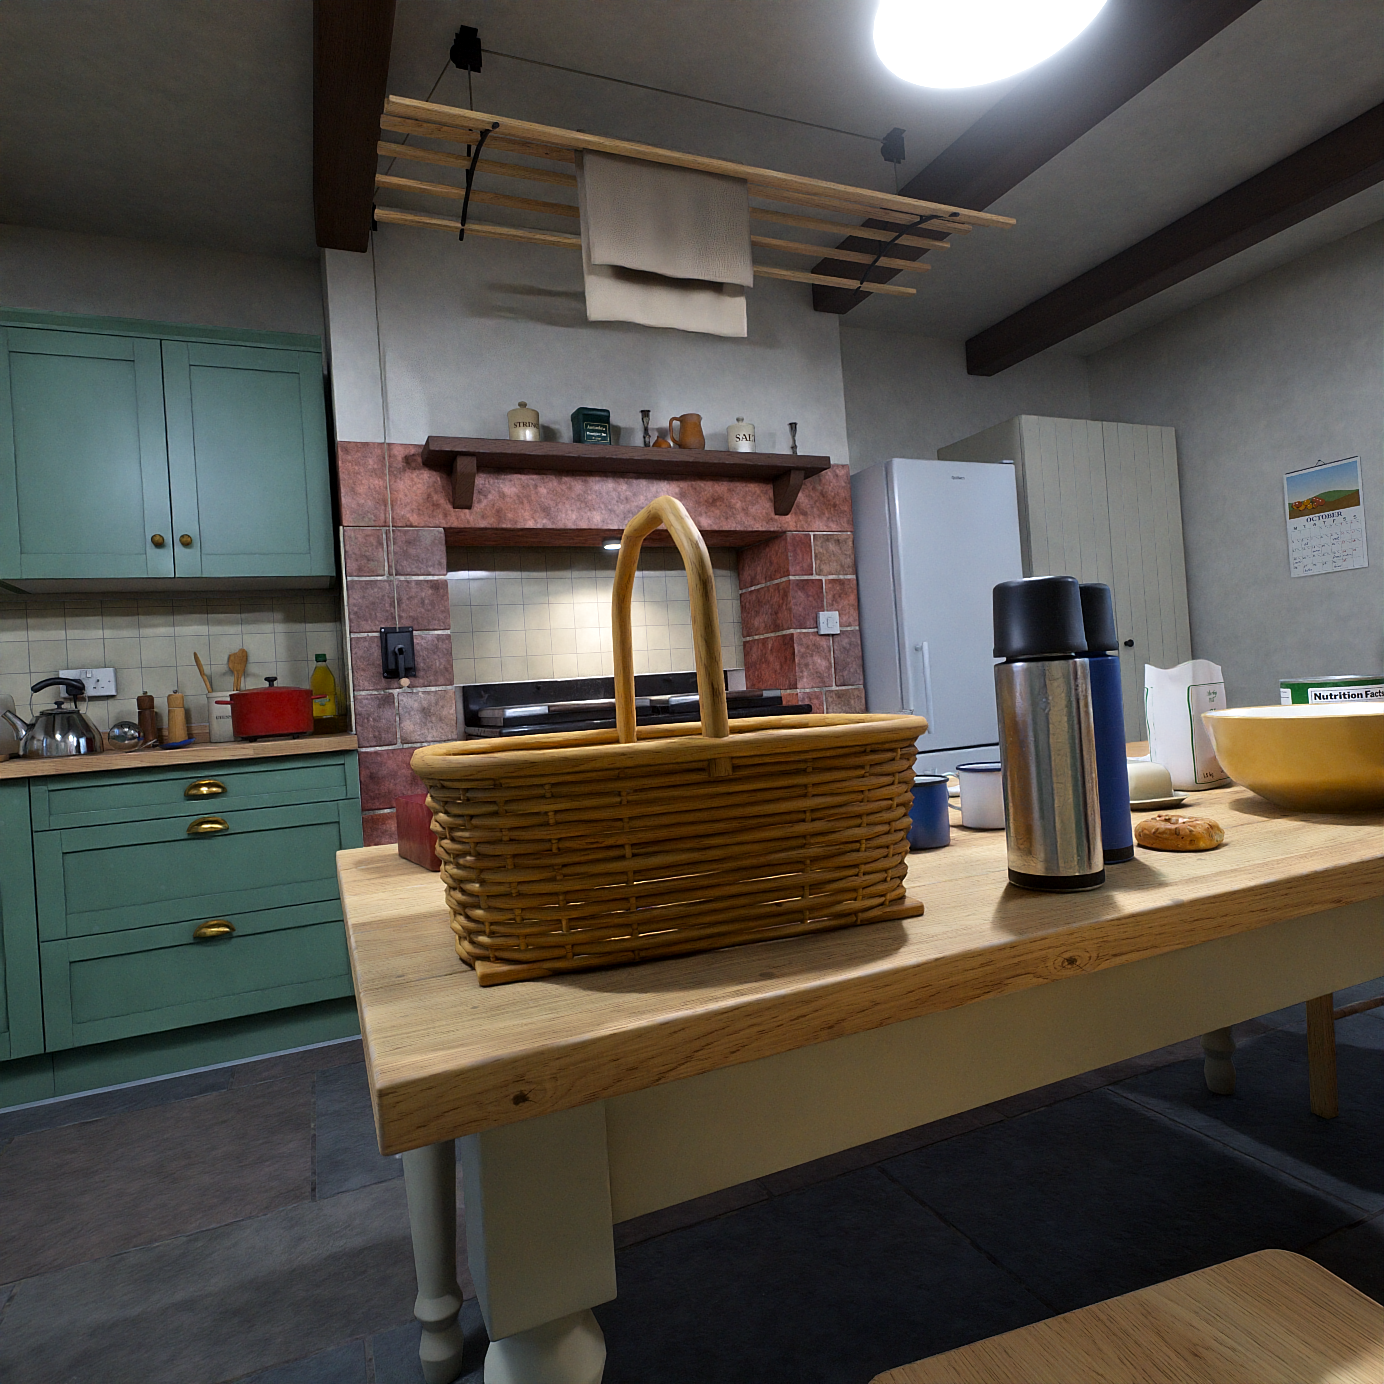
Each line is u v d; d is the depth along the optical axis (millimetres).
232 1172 1899
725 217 2191
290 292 3104
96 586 2705
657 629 3603
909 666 3281
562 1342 572
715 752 661
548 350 3020
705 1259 1504
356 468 2753
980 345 4214
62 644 2789
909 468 3313
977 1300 1362
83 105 2276
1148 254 3368
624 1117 613
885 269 3133
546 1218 559
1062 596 800
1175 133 2722
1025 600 806
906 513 3300
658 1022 555
